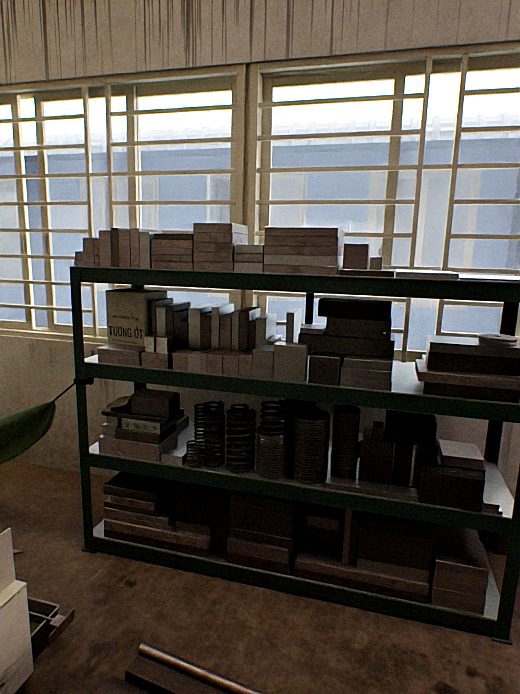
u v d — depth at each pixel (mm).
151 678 1249
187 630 1574
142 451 1831
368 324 1581
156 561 1897
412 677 1417
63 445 2669
